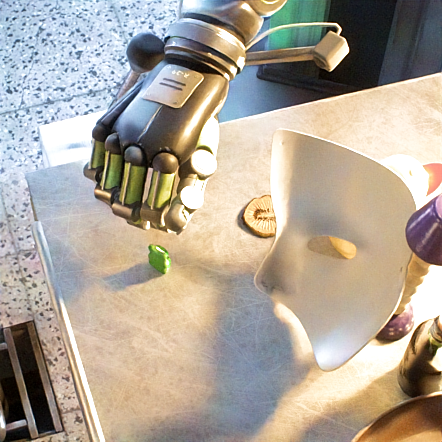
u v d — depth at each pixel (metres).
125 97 0.819
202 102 0.799
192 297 0.843
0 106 1.920
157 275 0.853
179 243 0.870
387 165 0.816
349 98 0.959
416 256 0.746
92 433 0.776
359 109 0.953
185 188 0.779
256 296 0.845
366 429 0.754
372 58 1.558
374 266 0.795
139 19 2.046
